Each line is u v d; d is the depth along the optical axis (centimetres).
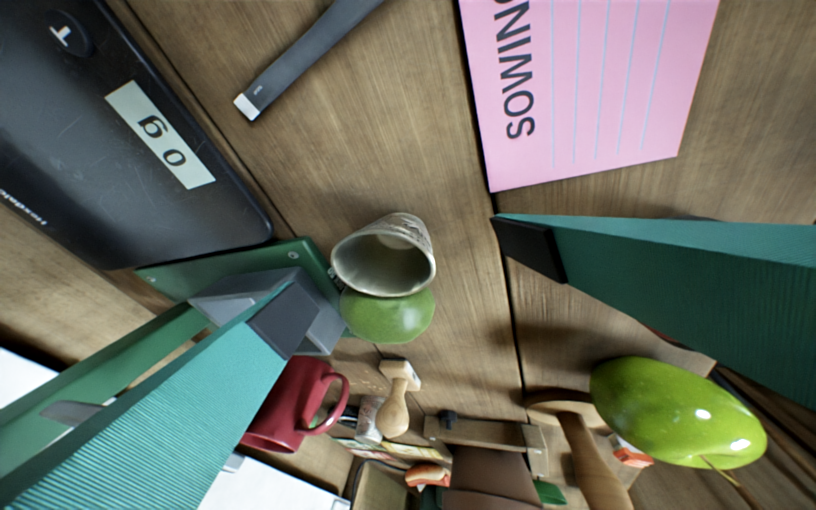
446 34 9.4
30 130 13.8
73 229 19.1
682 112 9.5
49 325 25.4
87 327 27.7
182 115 11.7
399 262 14.6
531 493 27.7
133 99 11.5
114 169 14.5
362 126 12.1
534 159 11.4
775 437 79.1
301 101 11.8
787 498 73.1
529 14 8.5
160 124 12.1
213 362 5.1
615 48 8.7
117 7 10.7
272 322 7.0
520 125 10.7
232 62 11.3
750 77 8.7
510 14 8.6
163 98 11.3
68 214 18.0
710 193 11.2
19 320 23.8
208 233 16.6
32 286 24.9
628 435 15.4
